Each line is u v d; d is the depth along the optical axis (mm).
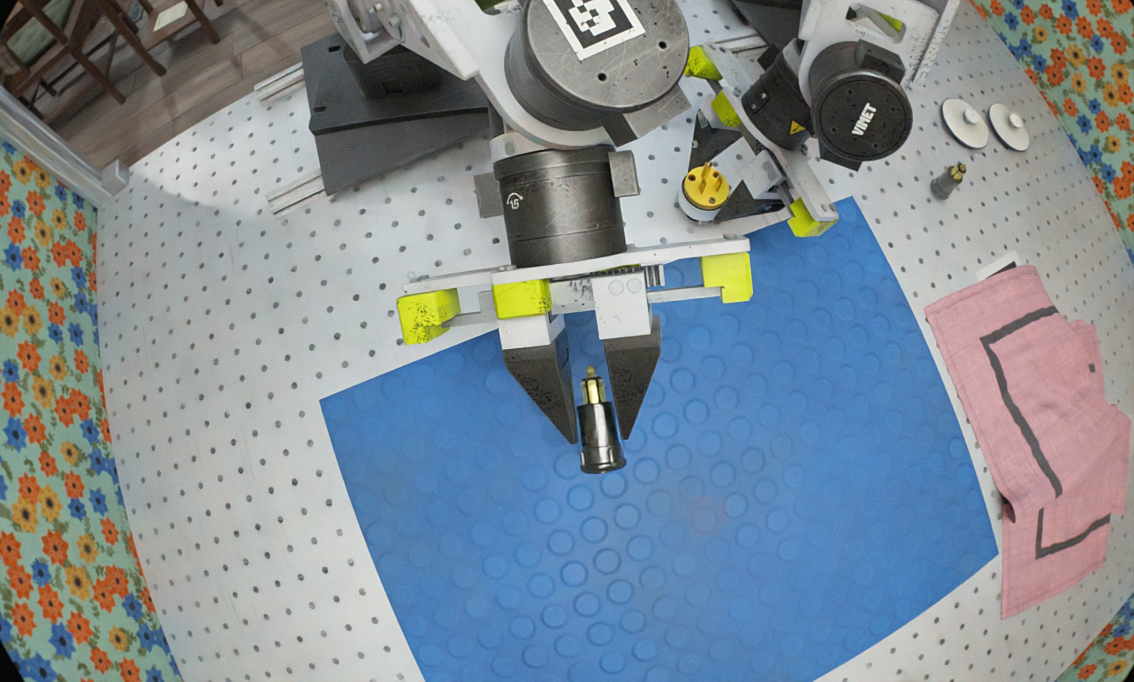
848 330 443
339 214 479
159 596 391
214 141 507
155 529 410
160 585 394
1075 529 381
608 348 267
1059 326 422
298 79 505
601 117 188
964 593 386
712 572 399
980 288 455
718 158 488
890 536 400
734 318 447
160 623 384
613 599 395
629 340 264
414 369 440
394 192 483
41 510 292
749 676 376
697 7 537
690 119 500
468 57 193
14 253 331
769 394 432
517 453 423
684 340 443
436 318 262
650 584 398
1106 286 457
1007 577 385
